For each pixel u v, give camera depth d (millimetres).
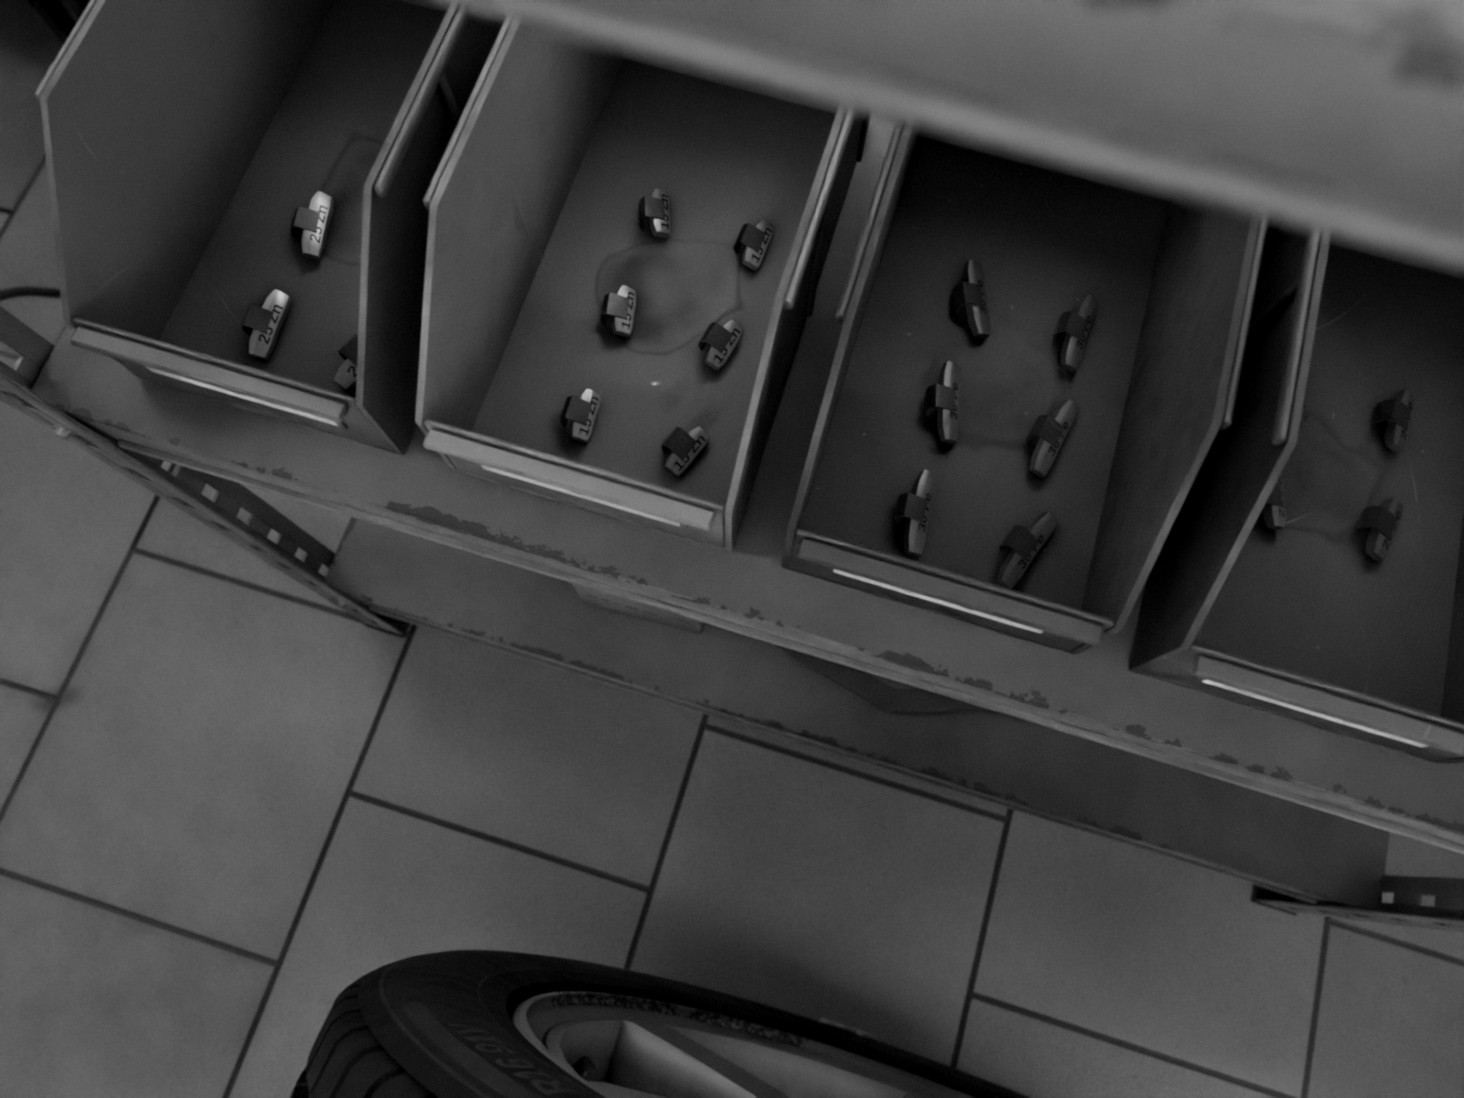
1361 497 494
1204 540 425
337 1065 465
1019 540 474
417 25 565
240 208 532
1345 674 470
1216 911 938
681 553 487
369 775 963
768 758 971
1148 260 529
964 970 921
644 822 953
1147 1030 909
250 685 985
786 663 855
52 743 968
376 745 970
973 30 126
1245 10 114
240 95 517
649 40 140
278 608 1006
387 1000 510
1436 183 127
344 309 516
